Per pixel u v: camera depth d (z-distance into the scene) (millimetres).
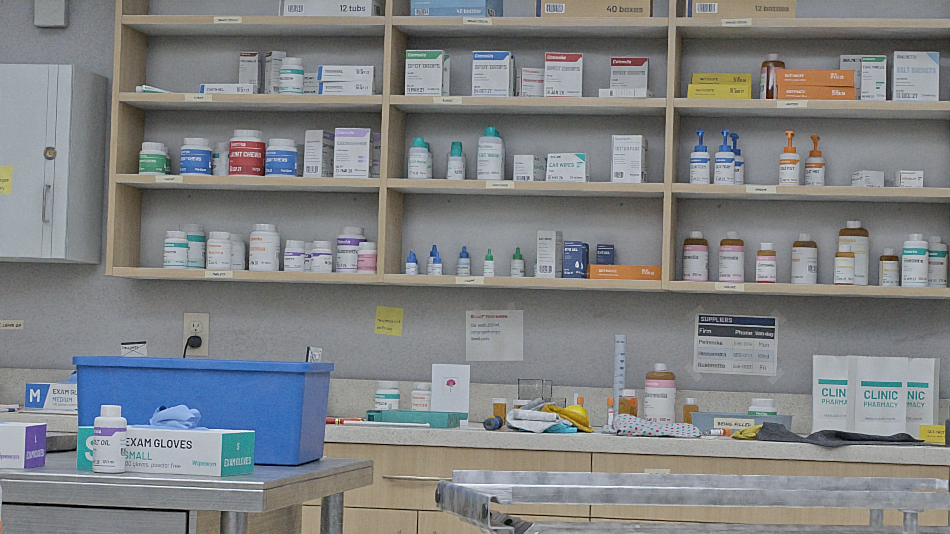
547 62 5501
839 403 5367
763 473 4919
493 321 5651
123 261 5686
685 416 5414
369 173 5564
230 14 5799
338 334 5720
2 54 5910
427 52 5528
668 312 5577
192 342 5734
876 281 5485
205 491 3181
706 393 5528
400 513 5054
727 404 5518
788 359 5521
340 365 5715
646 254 5585
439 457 5045
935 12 5490
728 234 5479
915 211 5477
